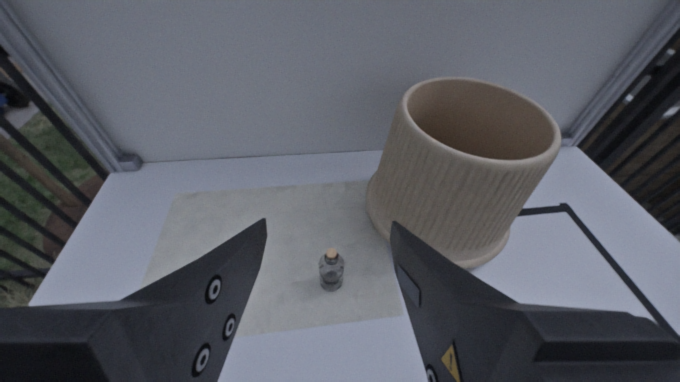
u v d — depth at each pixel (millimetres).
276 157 664
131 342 52
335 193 594
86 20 420
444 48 527
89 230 507
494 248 461
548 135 378
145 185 586
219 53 480
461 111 500
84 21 421
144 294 69
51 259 1137
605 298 465
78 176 1798
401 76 559
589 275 492
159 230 514
